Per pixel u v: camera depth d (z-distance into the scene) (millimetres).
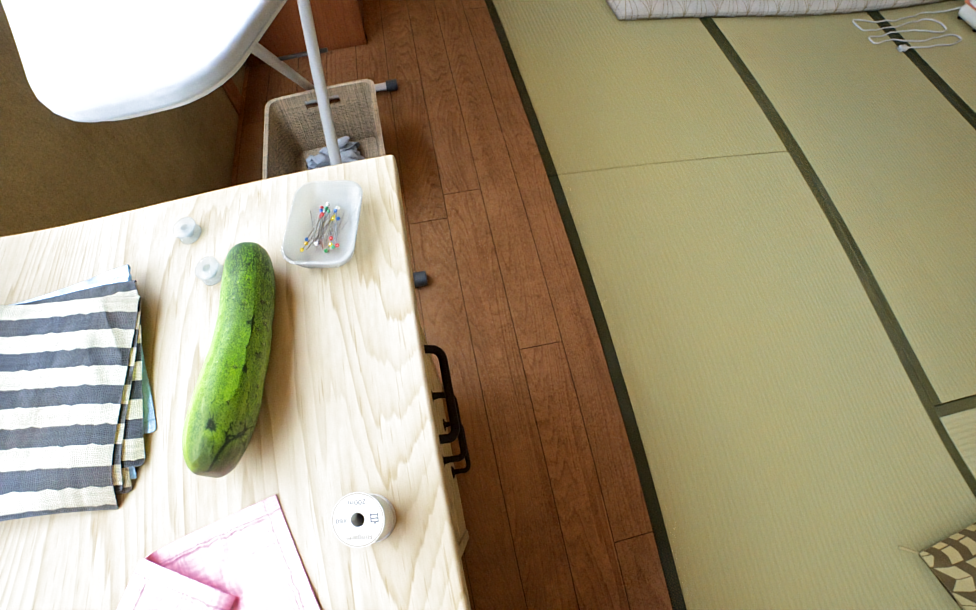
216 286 339
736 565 891
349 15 1396
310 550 268
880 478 959
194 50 337
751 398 1039
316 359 318
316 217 364
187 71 326
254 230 359
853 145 1388
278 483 284
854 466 971
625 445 996
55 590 251
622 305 1130
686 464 979
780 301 1143
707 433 1007
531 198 1250
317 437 296
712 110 1417
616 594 872
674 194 1269
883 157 1372
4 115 536
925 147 1400
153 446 289
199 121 1094
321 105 904
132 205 778
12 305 303
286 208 368
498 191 1257
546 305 1126
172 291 337
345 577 262
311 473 287
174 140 959
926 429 1006
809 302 1143
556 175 1288
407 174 1277
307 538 271
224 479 283
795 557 894
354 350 321
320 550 268
